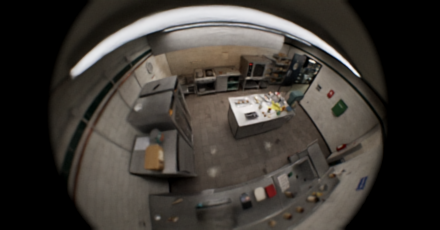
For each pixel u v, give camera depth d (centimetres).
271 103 235.0
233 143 258.9
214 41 200.3
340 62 119.9
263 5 17.4
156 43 167.5
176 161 104.3
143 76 156.7
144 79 160.8
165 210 88.8
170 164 97.6
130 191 69.6
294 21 20.6
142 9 12.6
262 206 94.8
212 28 173.4
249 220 82.4
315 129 268.5
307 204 53.0
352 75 97.2
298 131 270.8
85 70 34.2
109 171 53.0
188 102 366.6
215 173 207.0
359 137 86.6
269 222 50.9
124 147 87.9
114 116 81.0
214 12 19.4
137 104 123.6
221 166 218.5
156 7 13.8
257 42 213.3
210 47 298.7
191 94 398.2
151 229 58.9
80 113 32.5
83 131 34.1
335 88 169.4
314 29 21.3
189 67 344.2
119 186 57.3
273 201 97.1
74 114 24.4
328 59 165.8
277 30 162.4
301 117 310.4
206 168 215.1
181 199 102.4
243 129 215.9
